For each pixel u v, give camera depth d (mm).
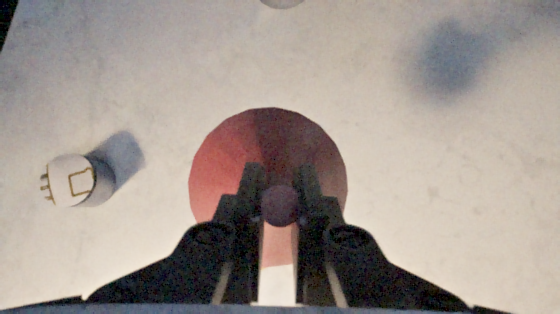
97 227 412
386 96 427
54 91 442
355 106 427
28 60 450
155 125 431
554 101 420
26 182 424
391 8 447
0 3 947
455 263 393
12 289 403
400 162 413
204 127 428
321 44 441
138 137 429
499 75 427
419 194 407
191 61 443
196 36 449
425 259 394
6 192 422
